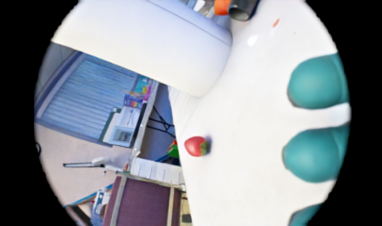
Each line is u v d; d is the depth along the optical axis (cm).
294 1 9.8
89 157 163.0
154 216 66.7
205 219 11.7
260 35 13.2
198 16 17.1
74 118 180.7
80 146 163.6
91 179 152.3
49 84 176.2
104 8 12.8
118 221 55.5
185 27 15.8
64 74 196.0
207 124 17.4
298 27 9.1
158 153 209.9
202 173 14.8
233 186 10.3
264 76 11.1
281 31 10.6
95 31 13.8
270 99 9.9
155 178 144.1
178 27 15.5
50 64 168.2
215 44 17.3
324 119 6.2
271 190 7.6
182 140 23.6
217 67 18.0
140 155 195.9
